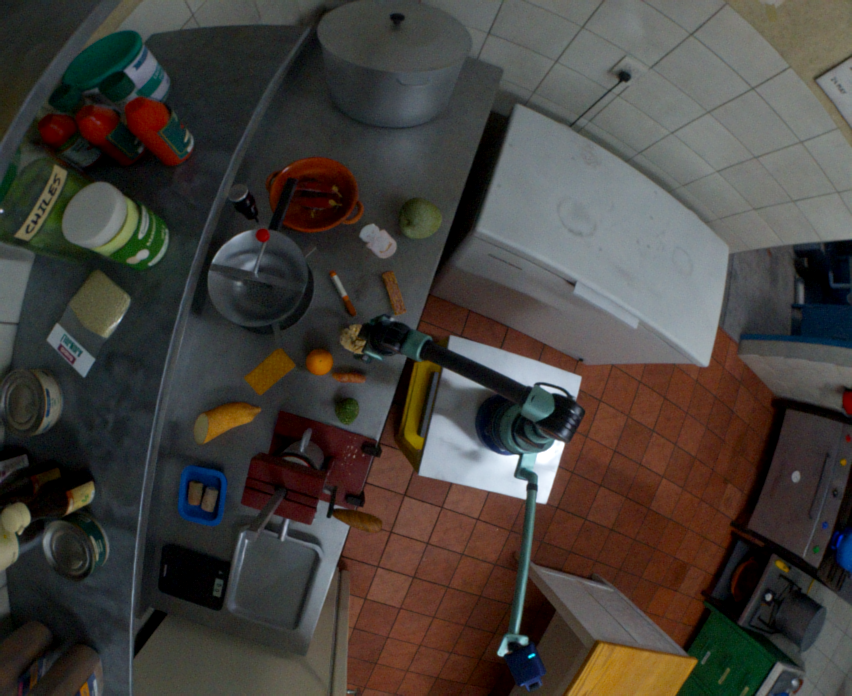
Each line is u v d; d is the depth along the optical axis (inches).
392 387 38.31
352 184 29.48
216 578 44.92
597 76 18.55
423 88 21.63
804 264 45.78
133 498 17.90
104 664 21.56
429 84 20.17
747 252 53.39
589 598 65.56
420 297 35.20
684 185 28.67
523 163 30.16
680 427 71.11
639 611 65.71
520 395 21.61
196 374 37.89
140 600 43.58
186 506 42.12
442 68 18.54
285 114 27.88
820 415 49.34
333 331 36.51
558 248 33.56
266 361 37.33
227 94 11.11
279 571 45.20
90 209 9.40
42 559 19.17
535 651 27.37
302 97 27.01
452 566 82.88
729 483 74.90
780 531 60.88
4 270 12.14
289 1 14.04
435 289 59.51
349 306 35.05
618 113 23.10
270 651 50.95
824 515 47.80
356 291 35.12
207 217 13.56
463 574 83.49
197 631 49.46
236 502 42.54
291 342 36.89
